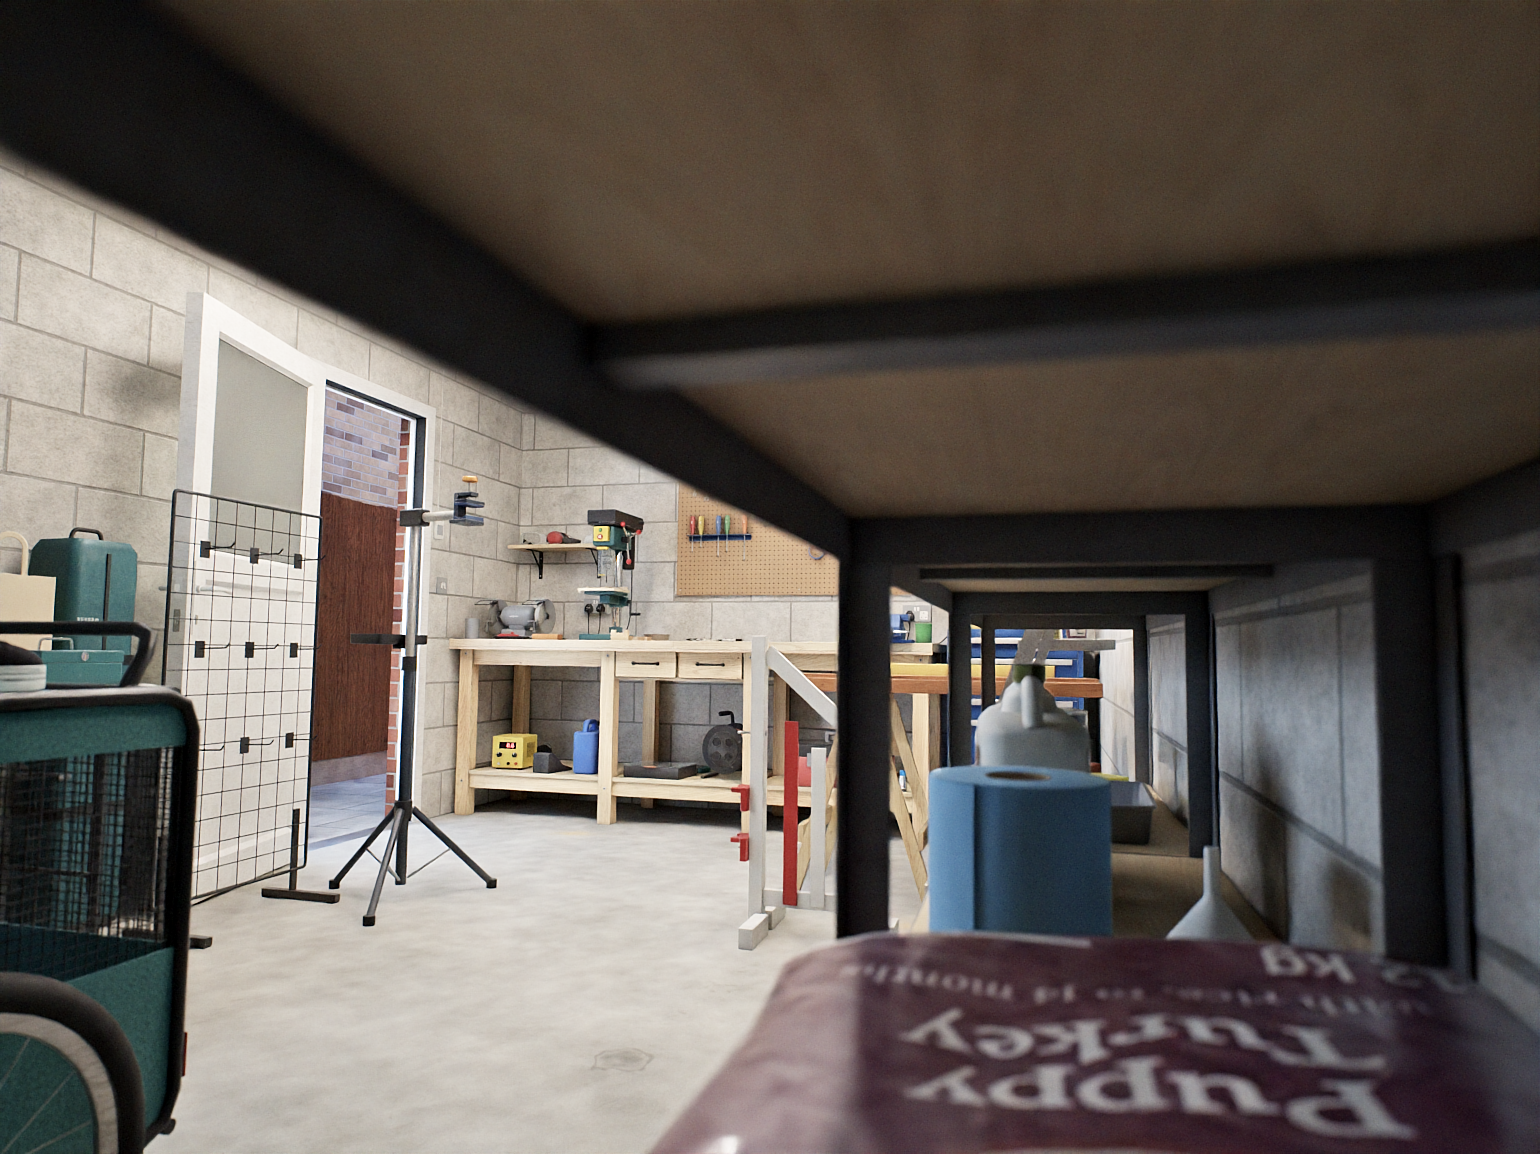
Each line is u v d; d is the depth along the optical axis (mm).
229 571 3323
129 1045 1156
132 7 158
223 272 3642
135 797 1258
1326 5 157
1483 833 588
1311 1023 438
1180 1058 398
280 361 3645
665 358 307
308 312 4065
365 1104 1801
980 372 363
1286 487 597
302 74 180
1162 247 251
